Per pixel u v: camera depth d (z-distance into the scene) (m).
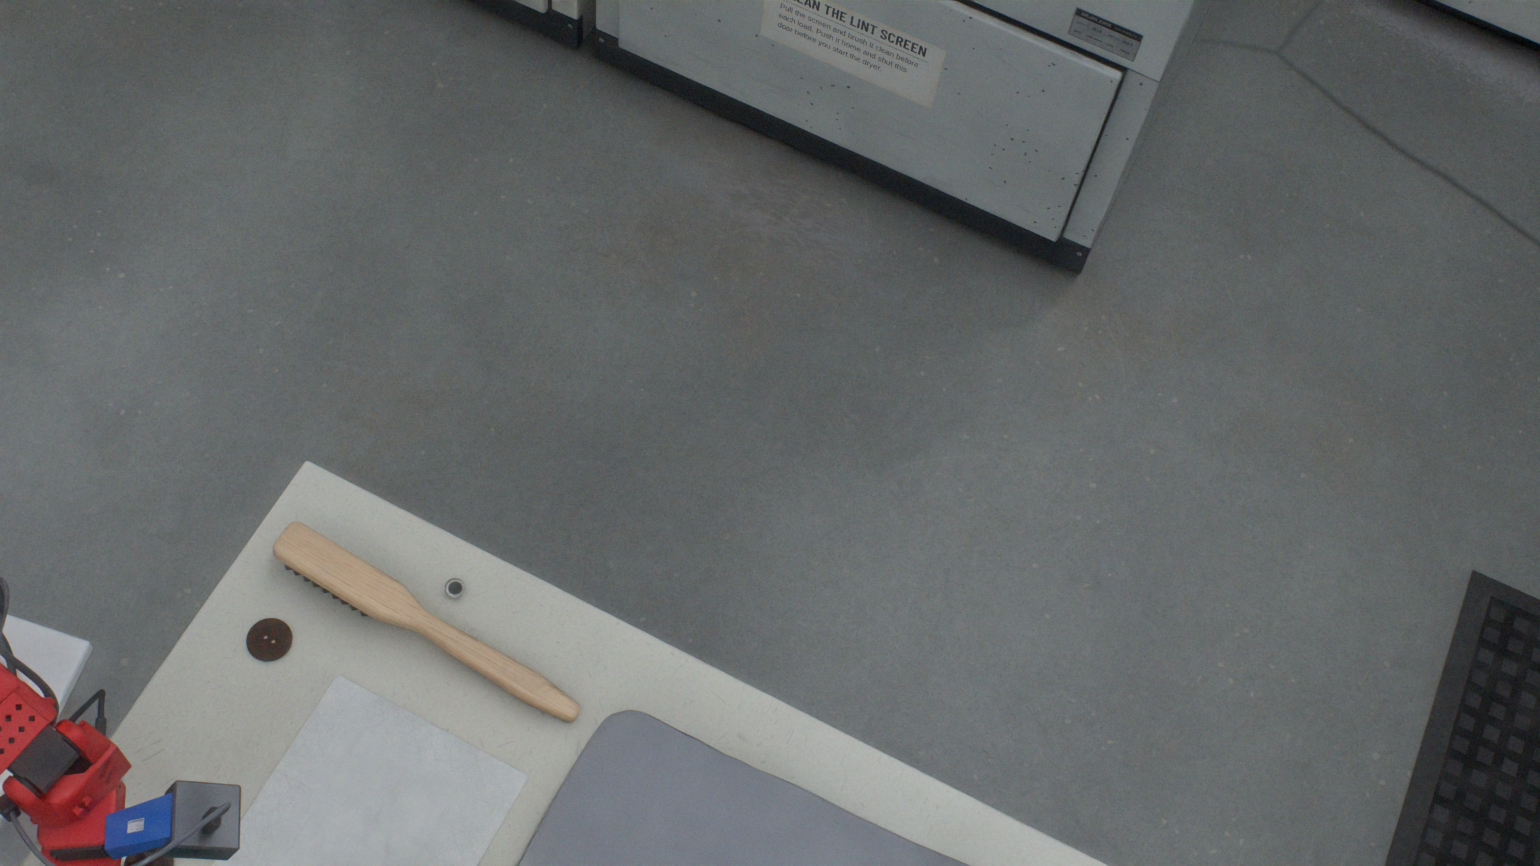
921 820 1.303
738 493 2.428
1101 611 2.381
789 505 2.424
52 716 1.051
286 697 1.314
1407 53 2.900
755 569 2.375
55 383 2.434
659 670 1.345
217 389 2.448
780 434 2.476
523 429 2.452
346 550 1.336
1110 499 2.463
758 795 1.239
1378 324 2.637
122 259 2.538
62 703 1.267
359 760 1.294
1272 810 2.263
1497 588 2.432
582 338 2.528
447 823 1.277
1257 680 2.348
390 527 1.386
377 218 2.602
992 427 2.505
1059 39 2.336
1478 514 2.493
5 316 2.479
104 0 2.762
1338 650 2.377
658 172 2.677
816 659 2.320
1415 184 2.769
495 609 1.359
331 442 2.421
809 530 2.408
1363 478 2.508
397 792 1.284
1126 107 2.288
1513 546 2.472
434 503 2.388
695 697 1.337
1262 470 2.503
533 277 2.572
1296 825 2.256
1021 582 2.393
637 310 2.557
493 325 2.528
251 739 1.297
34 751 1.047
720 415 2.484
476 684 1.329
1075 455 2.493
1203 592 2.405
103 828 1.108
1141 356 2.580
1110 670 2.341
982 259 2.642
